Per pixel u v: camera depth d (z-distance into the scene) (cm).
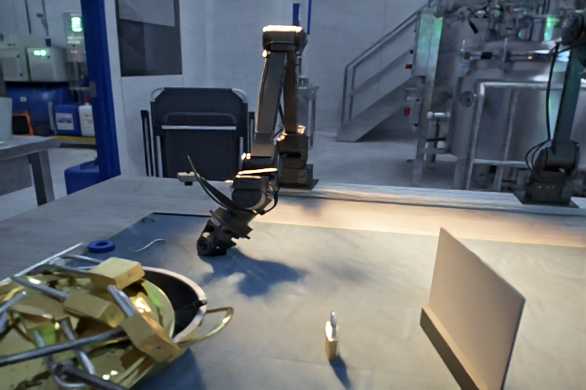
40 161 160.5
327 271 96.4
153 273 77.9
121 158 292.7
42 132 676.3
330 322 69.7
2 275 92.1
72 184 309.3
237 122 300.8
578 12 242.8
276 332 74.4
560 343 72.5
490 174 477.4
